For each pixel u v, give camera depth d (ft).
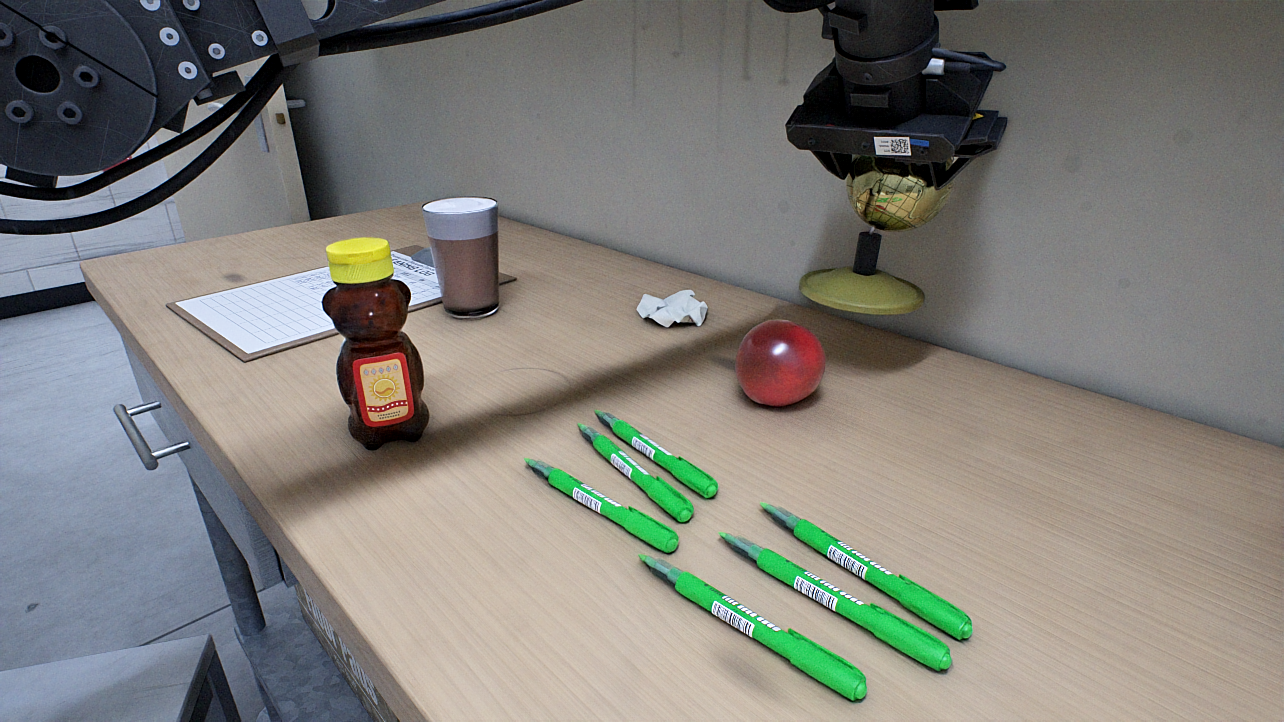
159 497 6.550
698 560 1.347
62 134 0.842
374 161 4.943
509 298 2.682
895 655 1.137
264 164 5.150
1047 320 2.011
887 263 2.321
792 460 1.651
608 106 3.065
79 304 11.339
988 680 1.091
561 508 1.500
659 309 2.485
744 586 1.282
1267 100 1.547
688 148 2.802
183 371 2.145
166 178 11.657
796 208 2.516
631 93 2.942
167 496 6.563
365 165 5.072
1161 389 1.854
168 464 7.053
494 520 1.467
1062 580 1.283
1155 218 1.756
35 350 9.692
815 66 2.303
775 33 2.374
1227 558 1.328
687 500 1.472
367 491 1.567
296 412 1.900
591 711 1.053
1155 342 1.833
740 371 1.840
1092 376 1.967
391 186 4.861
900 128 1.561
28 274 10.839
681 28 2.655
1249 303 1.671
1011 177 1.970
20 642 5.002
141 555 5.821
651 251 3.135
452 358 2.198
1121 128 1.753
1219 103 1.606
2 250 10.556
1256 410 1.721
